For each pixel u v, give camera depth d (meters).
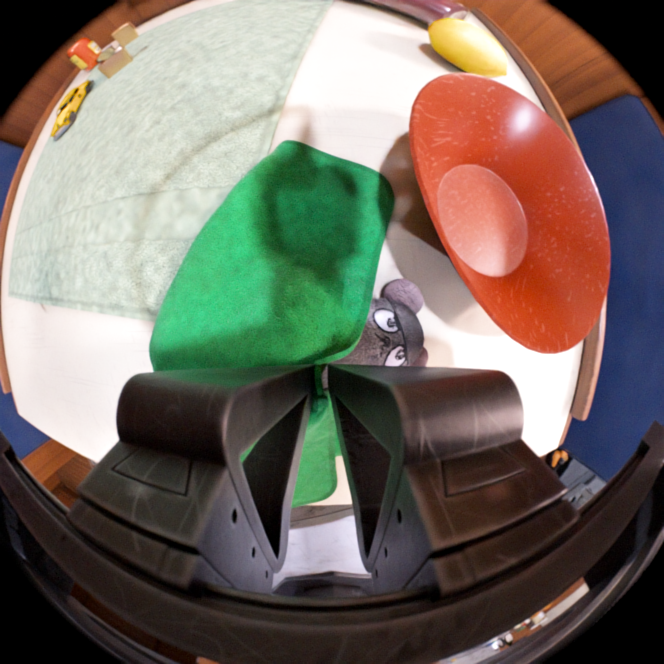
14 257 0.096
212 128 0.109
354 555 0.255
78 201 0.104
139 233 0.116
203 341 0.107
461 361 0.143
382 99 0.115
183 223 0.118
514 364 0.146
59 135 0.073
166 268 0.121
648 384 0.184
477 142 0.104
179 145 0.109
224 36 0.087
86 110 0.080
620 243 0.259
